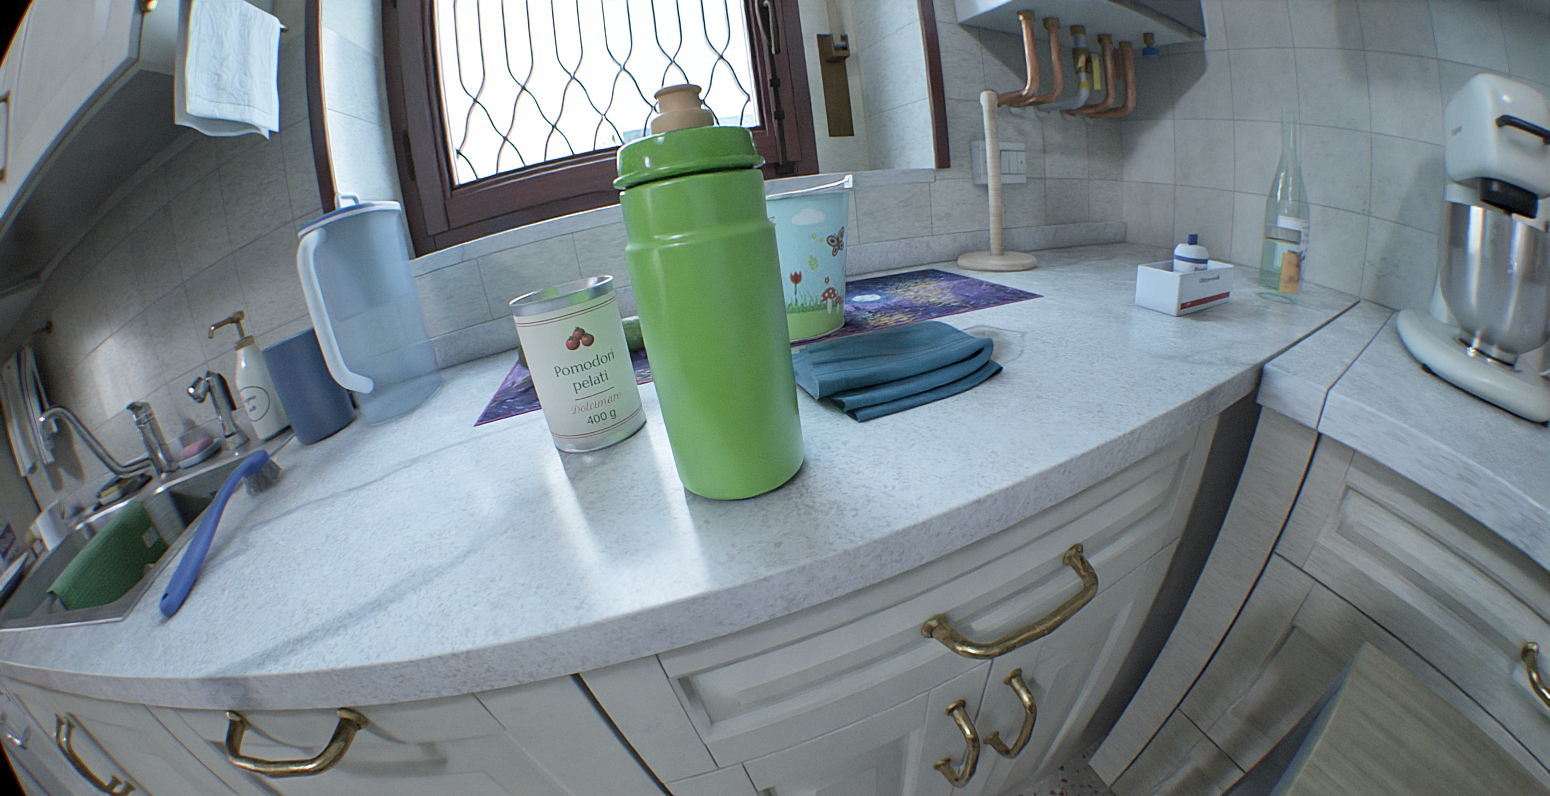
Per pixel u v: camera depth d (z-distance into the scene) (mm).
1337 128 417
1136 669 627
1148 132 823
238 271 436
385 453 363
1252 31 485
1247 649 367
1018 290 594
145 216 296
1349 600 247
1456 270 178
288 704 138
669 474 284
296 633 159
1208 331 396
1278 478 332
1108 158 902
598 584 202
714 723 272
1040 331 441
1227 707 385
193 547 190
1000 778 542
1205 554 542
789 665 264
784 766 310
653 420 358
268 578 196
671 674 233
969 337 377
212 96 209
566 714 221
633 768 257
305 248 307
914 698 326
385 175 629
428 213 720
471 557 223
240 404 498
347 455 370
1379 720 110
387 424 435
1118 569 373
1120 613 438
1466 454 129
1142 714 531
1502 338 131
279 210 442
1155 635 588
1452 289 191
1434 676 133
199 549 193
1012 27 683
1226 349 350
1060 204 901
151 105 171
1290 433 314
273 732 156
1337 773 104
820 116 918
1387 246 399
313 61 374
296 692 139
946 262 830
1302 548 305
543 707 214
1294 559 314
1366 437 221
